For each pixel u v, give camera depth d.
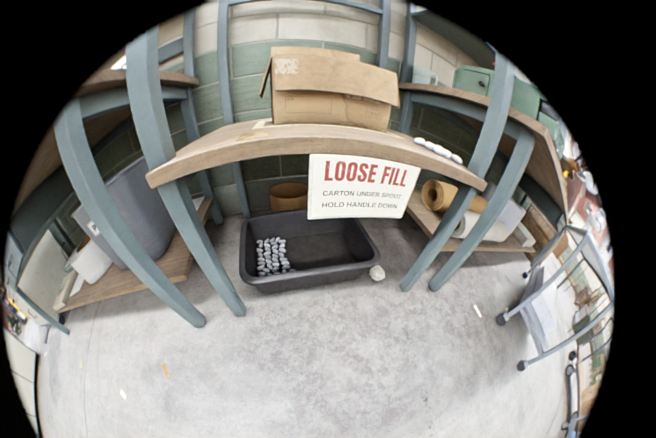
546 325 0.325
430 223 0.700
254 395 0.496
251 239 0.757
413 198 0.832
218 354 0.561
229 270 0.760
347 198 0.287
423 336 0.609
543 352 0.289
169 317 0.622
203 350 0.563
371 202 0.299
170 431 0.377
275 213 0.766
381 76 0.175
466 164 0.764
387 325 0.637
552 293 0.370
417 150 0.221
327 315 0.656
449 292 0.727
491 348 0.552
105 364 0.445
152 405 0.415
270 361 0.560
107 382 0.401
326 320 0.646
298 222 0.819
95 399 0.323
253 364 0.551
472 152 0.658
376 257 0.632
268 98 0.469
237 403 0.476
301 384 0.523
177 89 0.214
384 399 0.491
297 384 0.523
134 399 0.406
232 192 0.878
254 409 0.471
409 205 0.774
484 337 0.588
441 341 0.594
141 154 0.461
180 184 0.222
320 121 0.303
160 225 0.495
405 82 0.338
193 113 0.386
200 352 0.558
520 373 0.438
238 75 0.323
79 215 0.203
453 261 0.556
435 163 0.220
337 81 0.195
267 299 0.686
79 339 0.460
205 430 0.409
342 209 0.307
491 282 0.784
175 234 0.615
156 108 0.090
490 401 0.412
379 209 0.315
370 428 0.439
